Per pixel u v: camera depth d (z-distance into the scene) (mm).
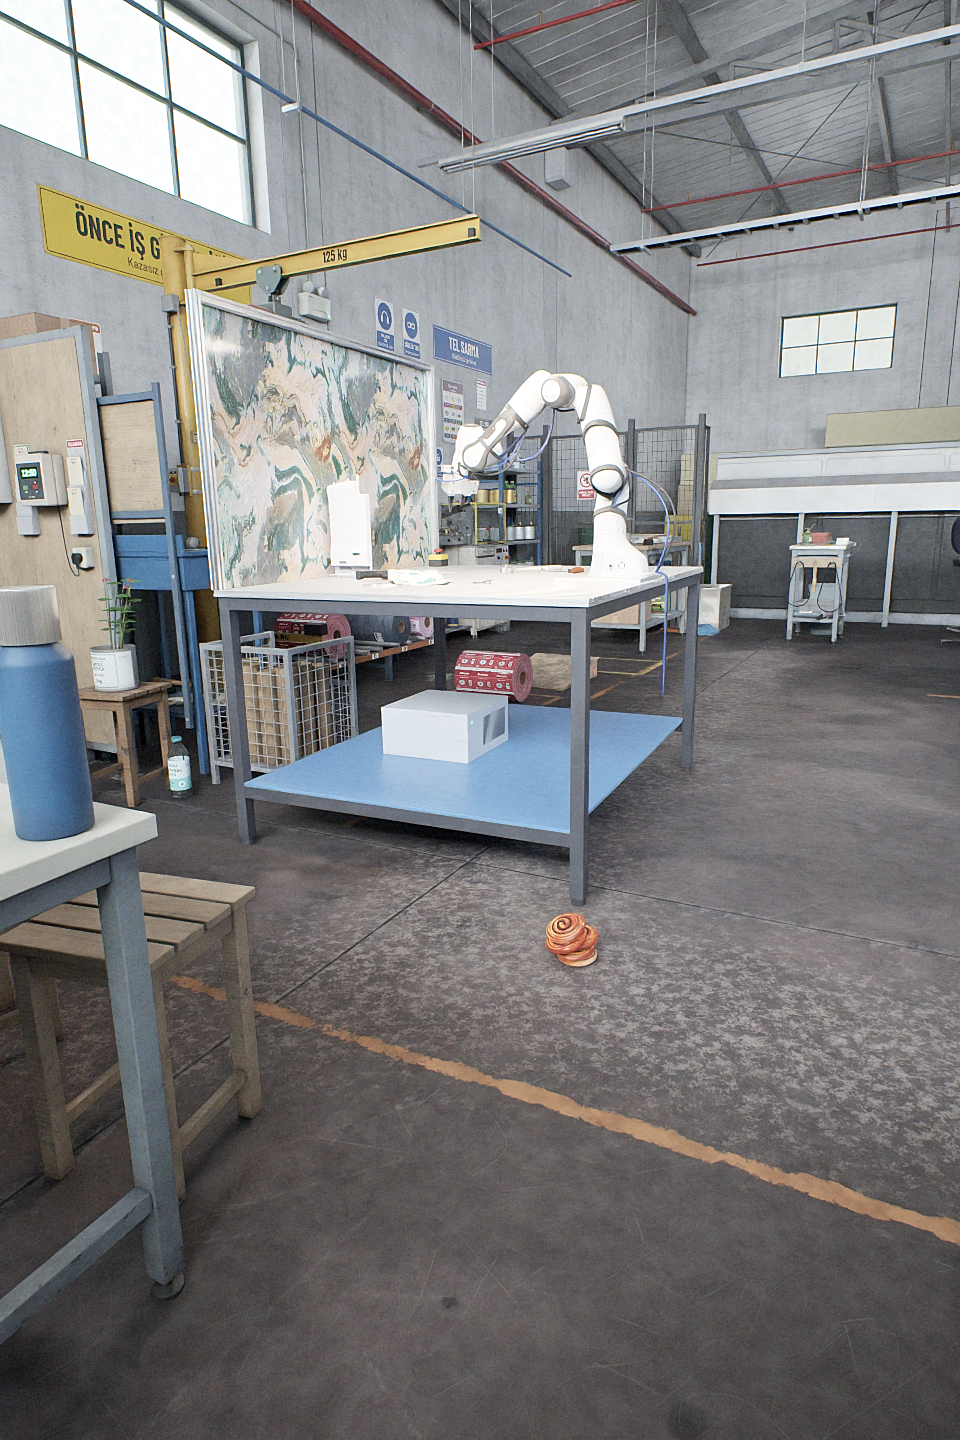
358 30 6665
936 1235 1336
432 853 2907
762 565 9117
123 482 3582
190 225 5418
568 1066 1765
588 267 11075
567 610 2308
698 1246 1324
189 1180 1476
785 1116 1606
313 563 3289
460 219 4027
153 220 5171
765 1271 1278
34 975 1400
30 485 3602
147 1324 1212
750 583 9214
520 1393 1106
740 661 6606
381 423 3636
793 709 4951
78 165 4710
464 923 2399
